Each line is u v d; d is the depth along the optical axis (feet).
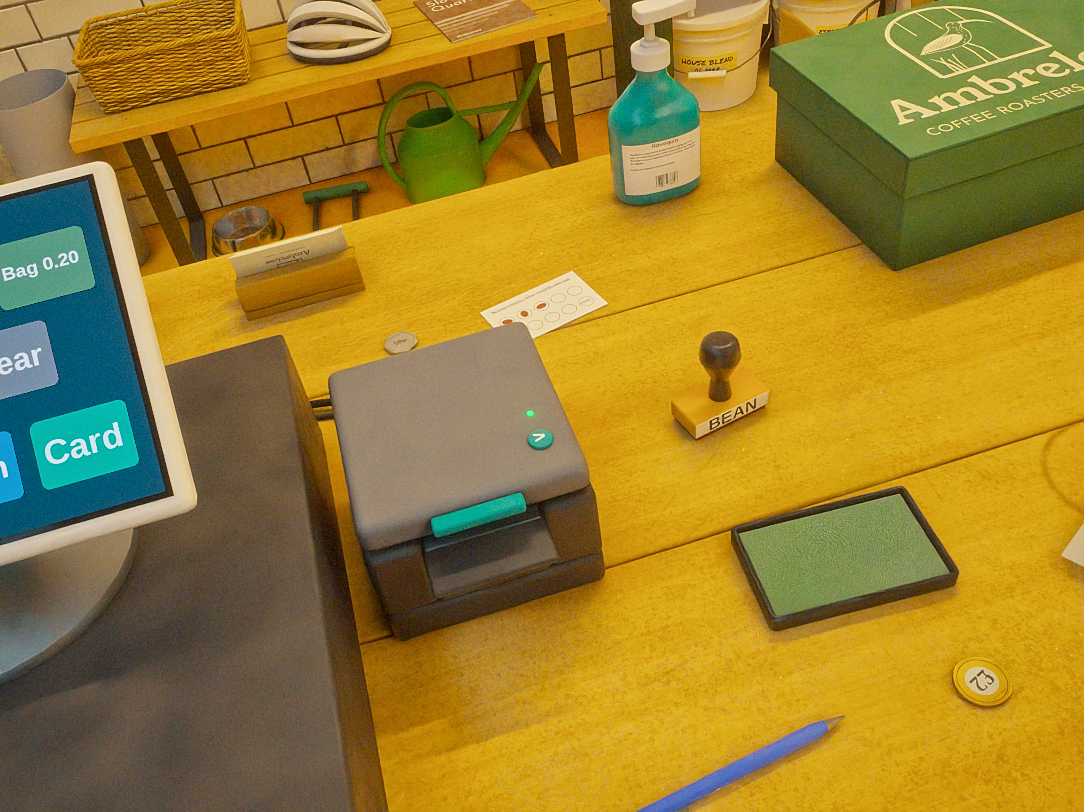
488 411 1.861
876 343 2.339
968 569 1.873
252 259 2.626
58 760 1.458
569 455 1.755
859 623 1.821
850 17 8.081
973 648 1.758
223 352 2.095
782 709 1.722
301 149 8.799
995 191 2.445
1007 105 2.369
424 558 1.745
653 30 2.580
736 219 2.761
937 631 1.790
